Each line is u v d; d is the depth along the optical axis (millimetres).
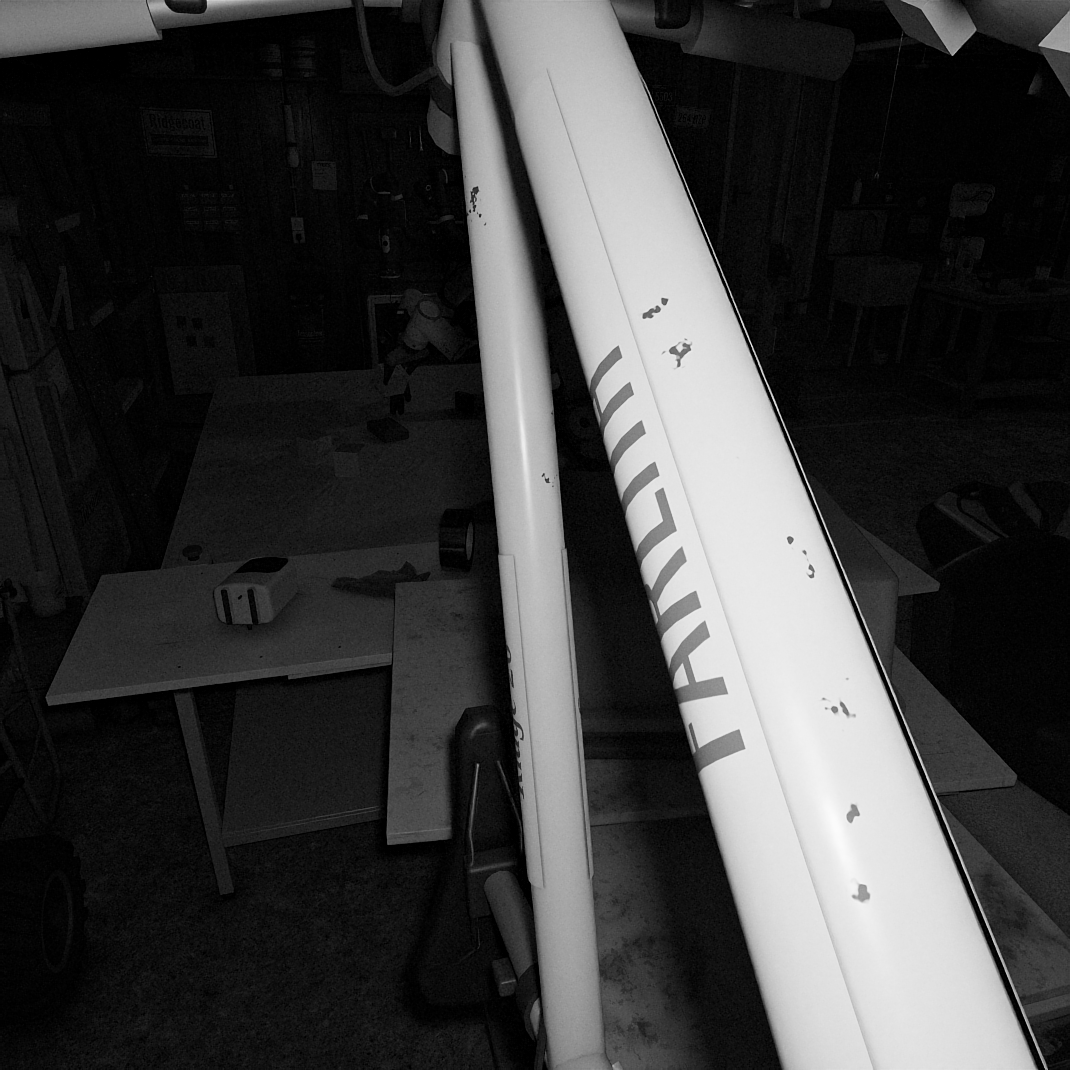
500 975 557
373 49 5741
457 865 674
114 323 3200
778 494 185
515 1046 1428
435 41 417
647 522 194
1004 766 1068
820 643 169
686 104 6425
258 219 6023
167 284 6034
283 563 1503
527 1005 479
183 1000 1918
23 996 1708
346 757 2330
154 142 5653
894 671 1255
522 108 263
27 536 2800
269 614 1411
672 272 214
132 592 1553
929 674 1800
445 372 3501
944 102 6941
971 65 5722
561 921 416
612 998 834
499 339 391
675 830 1036
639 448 199
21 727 2702
